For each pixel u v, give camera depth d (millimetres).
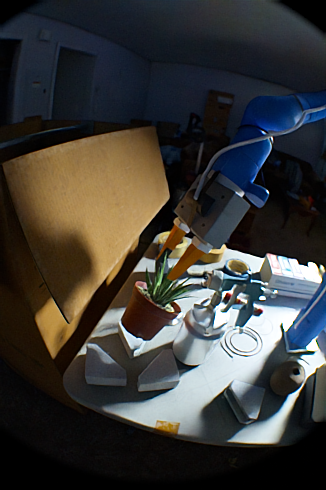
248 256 915
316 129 4126
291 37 1439
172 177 2612
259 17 1280
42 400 820
